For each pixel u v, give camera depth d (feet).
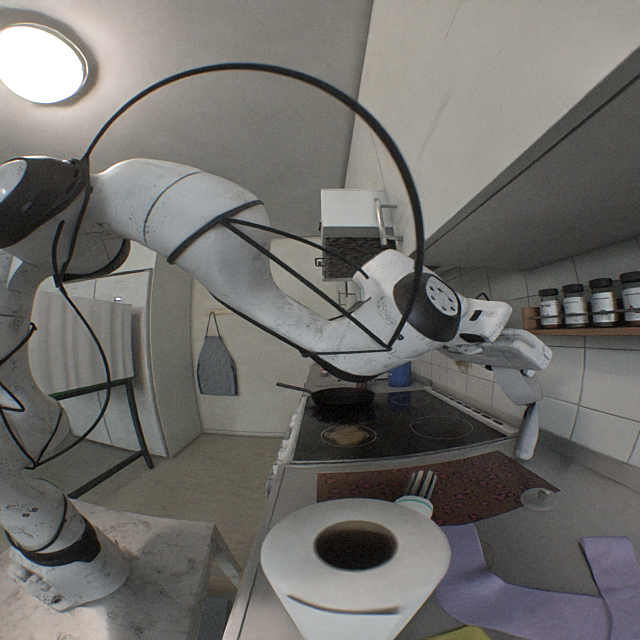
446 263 1.467
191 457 4.928
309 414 2.555
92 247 0.564
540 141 0.295
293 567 0.185
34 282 0.499
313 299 6.983
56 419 0.613
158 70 0.915
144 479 3.517
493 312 0.796
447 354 1.334
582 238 0.785
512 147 0.381
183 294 6.453
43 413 0.533
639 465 0.429
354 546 0.301
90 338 3.224
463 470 1.161
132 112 1.485
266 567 0.183
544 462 0.998
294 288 6.996
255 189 4.203
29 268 0.441
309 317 0.934
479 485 0.960
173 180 0.460
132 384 4.252
